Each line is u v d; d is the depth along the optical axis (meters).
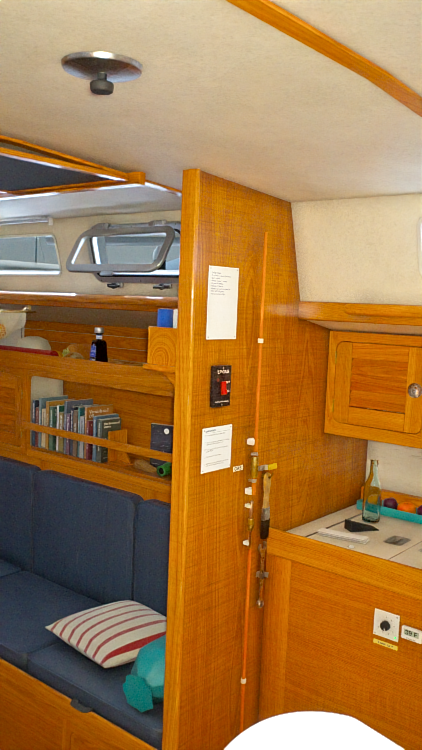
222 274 1.899
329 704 2.072
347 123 1.332
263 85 1.164
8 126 1.517
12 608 2.726
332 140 1.449
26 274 3.026
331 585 2.047
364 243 2.006
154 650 2.128
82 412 3.065
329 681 2.068
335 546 2.031
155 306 2.583
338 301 2.118
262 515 2.127
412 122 1.297
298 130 1.400
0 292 3.102
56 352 3.265
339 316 2.111
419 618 1.882
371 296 2.044
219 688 2.071
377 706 1.974
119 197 2.250
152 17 0.903
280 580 2.159
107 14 0.899
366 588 1.976
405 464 2.547
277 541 2.154
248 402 2.046
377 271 2.008
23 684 2.362
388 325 2.081
